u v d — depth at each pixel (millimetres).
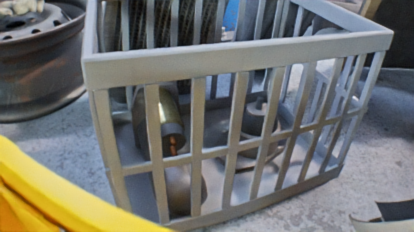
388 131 608
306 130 356
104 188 371
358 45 334
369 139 577
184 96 641
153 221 335
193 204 315
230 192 337
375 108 695
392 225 267
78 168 391
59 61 523
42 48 459
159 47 528
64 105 518
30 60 461
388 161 514
